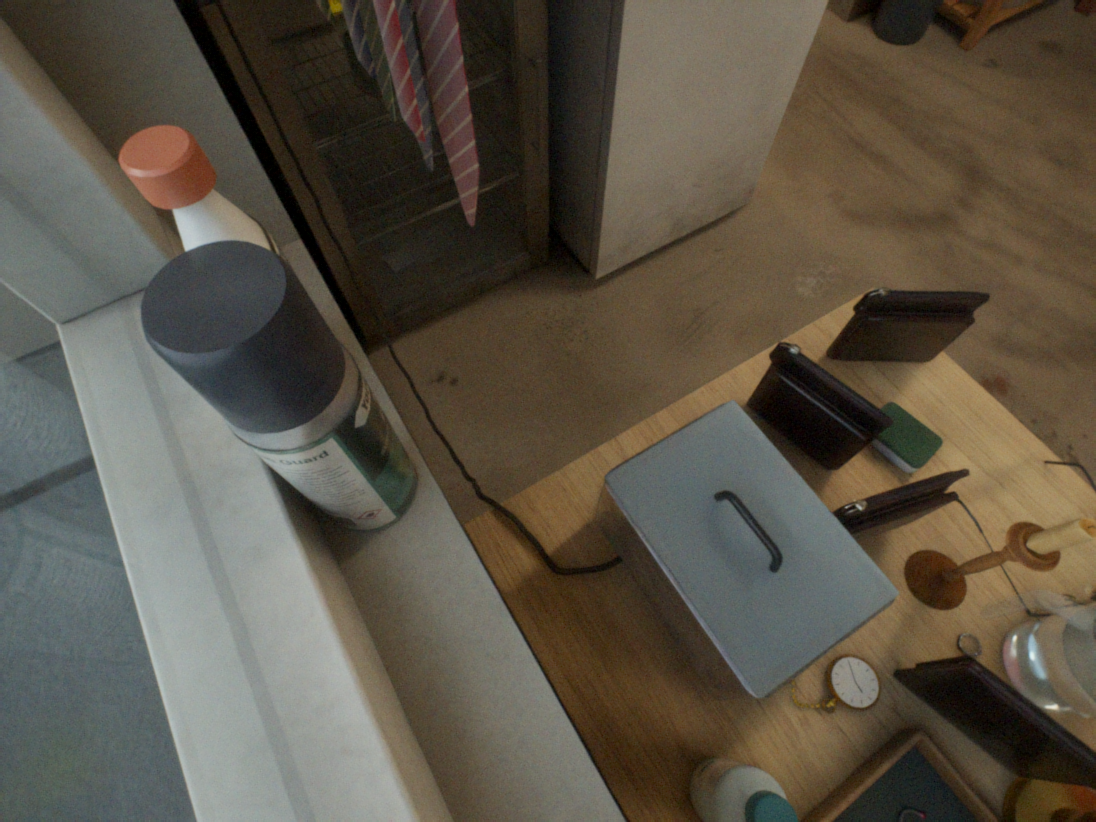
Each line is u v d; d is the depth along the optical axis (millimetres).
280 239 408
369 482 268
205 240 244
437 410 1649
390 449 274
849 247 1904
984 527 614
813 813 496
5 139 237
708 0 1177
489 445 1599
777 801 387
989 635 566
